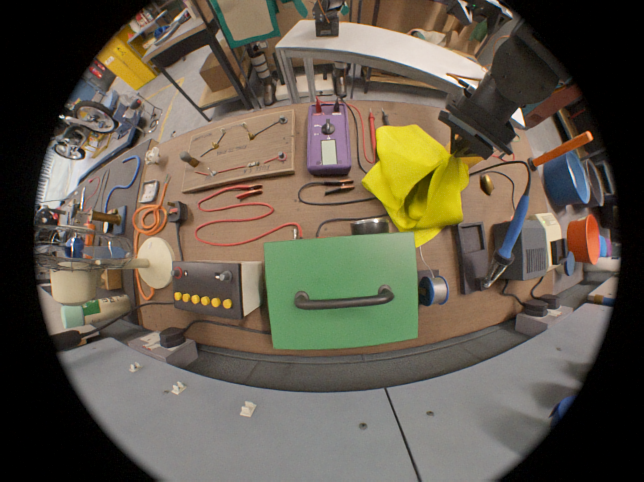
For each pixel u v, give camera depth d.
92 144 1.352
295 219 0.330
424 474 0.059
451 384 0.157
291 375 0.264
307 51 0.467
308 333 0.190
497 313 0.293
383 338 0.186
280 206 0.333
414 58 0.424
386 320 0.188
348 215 0.326
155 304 0.328
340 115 0.316
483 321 0.294
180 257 0.327
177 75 1.542
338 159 0.307
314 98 0.987
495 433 0.068
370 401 0.162
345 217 0.326
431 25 0.729
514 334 0.243
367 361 0.299
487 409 0.098
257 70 1.059
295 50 0.467
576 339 0.104
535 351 0.140
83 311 0.180
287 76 0.614
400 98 1.313
